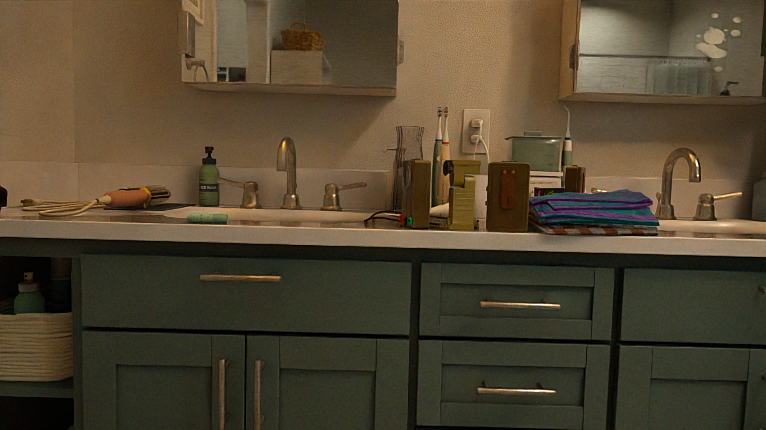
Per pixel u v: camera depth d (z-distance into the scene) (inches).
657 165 59.01
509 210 38.32
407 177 38.91
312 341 38.90
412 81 58.39
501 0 57.77
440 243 37.46
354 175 58.30
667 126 58.70
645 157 58.95
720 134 58.76
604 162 58.99
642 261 39.25
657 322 38.76
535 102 58.54
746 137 58.78
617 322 39.40
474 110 58.40
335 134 58.81
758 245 37.45
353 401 39.51
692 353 38.93
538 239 37.43
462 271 38.53
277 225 38.22
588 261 39.25
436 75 58.35
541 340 39.67
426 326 38.80
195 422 39.63
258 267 38.51
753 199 56.47
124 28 58.03
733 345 39.68
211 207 54.71
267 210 53.32
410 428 40.17
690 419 39.57
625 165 59.01
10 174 47.83
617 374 39.17
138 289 38.63
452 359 38.98
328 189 55.14
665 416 39.56
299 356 38.98
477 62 58.24
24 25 50.41
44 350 41.59
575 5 53.60
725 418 39.56
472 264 38.50
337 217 53.01
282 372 39.36
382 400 39.19
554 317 39.04
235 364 39.02
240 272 38.54
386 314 38.74
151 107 58.62
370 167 59.06
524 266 38.49
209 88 56.48
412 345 39.72
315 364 39.02
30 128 51.64
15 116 49.53
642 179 58.29
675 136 58.78
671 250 37.48
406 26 57.98
